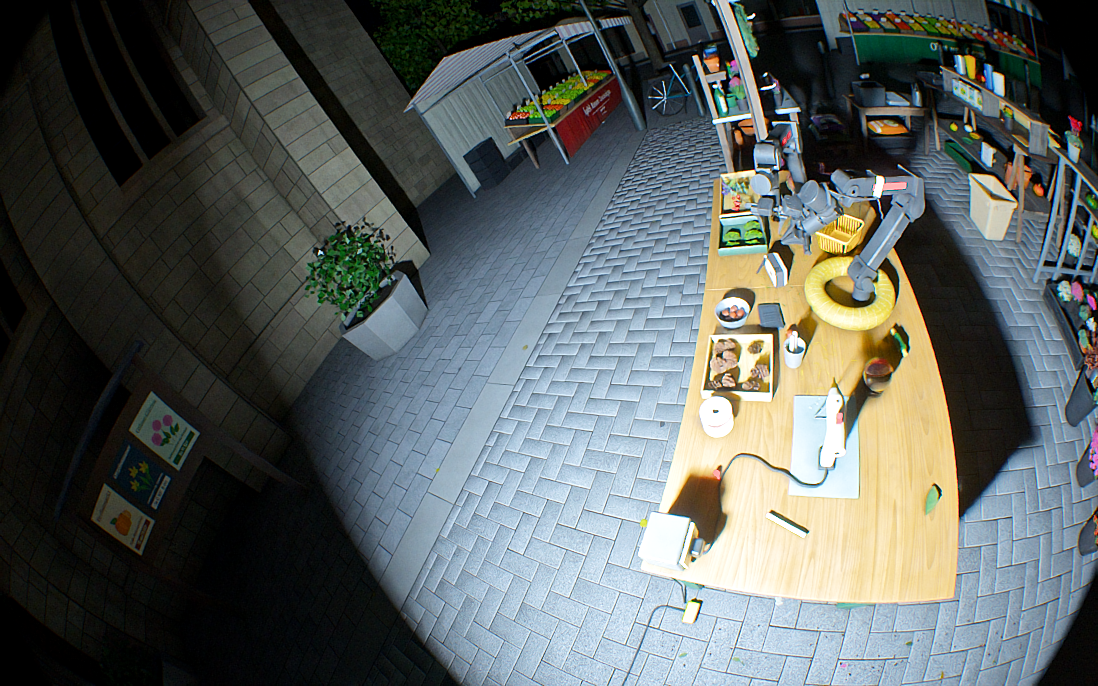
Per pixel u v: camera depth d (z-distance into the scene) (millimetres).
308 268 3372
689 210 2984
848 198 564
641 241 3000
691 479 758
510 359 2755
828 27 4714
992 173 947
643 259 2806
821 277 857
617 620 1200
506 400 2464
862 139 2177
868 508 482
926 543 347
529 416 2259
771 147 748
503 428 2295
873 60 3612
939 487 390
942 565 292
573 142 5742
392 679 1312
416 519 2089
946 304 1142
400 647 1456
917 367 569
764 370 797
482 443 2291
